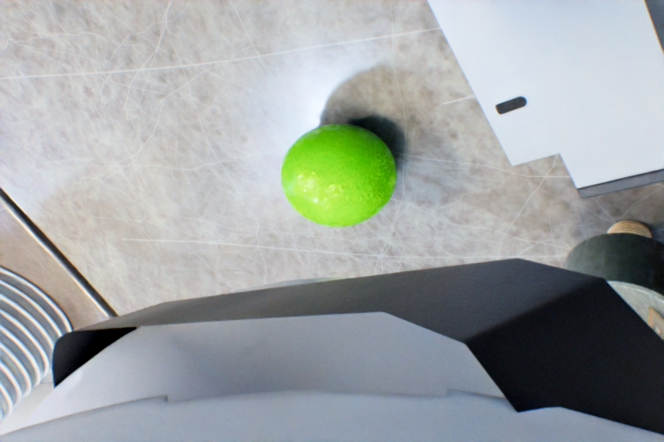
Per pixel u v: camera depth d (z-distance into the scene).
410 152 0.244
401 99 0.231
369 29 0.219
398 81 0.227
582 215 0.233
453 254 0.268
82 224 0.363
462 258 0.268
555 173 0.226
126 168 0.317
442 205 0.254
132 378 0.056
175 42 0.256
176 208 0.321
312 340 0.055
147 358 0.059
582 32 0.168
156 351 0.060
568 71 0.176
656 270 0.195
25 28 0.283
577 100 0.180
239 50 0.246
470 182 0.242
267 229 0.305
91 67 0.283
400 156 0.247
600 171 0.190
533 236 0.247
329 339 0.055
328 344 0.054
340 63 0.232
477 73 0.211
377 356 0.052
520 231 0.248
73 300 0.443
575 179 0.195
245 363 0.053
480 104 0.217
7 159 0.350
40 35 0.283
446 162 0.241
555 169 0.225
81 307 0.445
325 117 0.250
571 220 0.236
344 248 0.292
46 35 0.281
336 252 0.296
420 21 0.211
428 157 0.242
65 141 0.322
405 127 0.238
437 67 0.218
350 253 0.293
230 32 0.242
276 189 0.285
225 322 0.061
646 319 0.197
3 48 0.297
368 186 0.223
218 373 0.052
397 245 0.278
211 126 0.277
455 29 0.205
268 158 0.275
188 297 0.368
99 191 0.337
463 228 0.257
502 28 0.175
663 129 0.176
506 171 0.233
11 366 0.430
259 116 0.262
